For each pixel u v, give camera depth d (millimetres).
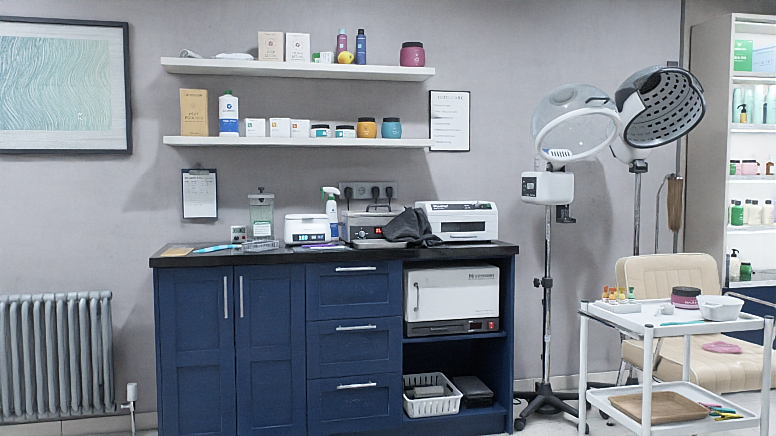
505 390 2762
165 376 2364
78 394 2698
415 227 2685
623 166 3331
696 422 1805
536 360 3292
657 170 3383
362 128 2825
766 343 1778
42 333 2646
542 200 2811
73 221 2706
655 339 2699
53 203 2682
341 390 2534
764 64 3299
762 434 1799
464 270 2656
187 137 2584
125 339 2792
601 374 3379
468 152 3116
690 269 2779
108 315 2703
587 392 2012
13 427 2697
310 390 2502
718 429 1766
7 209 2641
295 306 2463
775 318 3247
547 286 2916
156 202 2781
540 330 3284
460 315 2666
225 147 2835
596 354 3376
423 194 3076
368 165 2999
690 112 2881
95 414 2785
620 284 2735
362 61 2818
